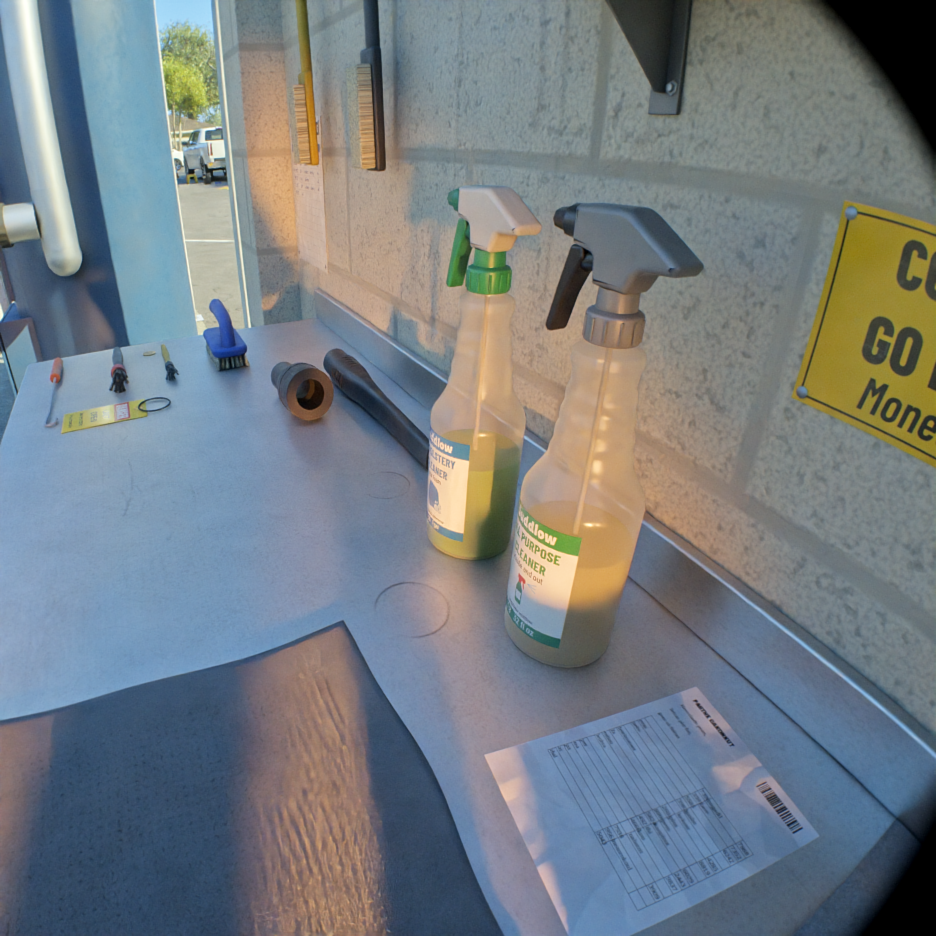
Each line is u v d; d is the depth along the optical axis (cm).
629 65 40.3
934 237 24.4
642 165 41.9
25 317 225.1
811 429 34.3
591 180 47.2
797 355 34.1
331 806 34.2
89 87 184.1
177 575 53.2
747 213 35.0
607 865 30.6
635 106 40.9
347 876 30.6
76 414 84.7
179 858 31.4
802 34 27.7
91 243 207.2
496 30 53.1
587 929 27.8
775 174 32.5
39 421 83.5
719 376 40.1
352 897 29.7
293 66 109.6
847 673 33.4
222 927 28.3
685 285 41.1
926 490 28.0
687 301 41.2
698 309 40.5
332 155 100.7
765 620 38.5
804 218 31.5
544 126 50.7
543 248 55.0
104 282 215.4
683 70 36.0
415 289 82.1
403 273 84.6
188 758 37.0
